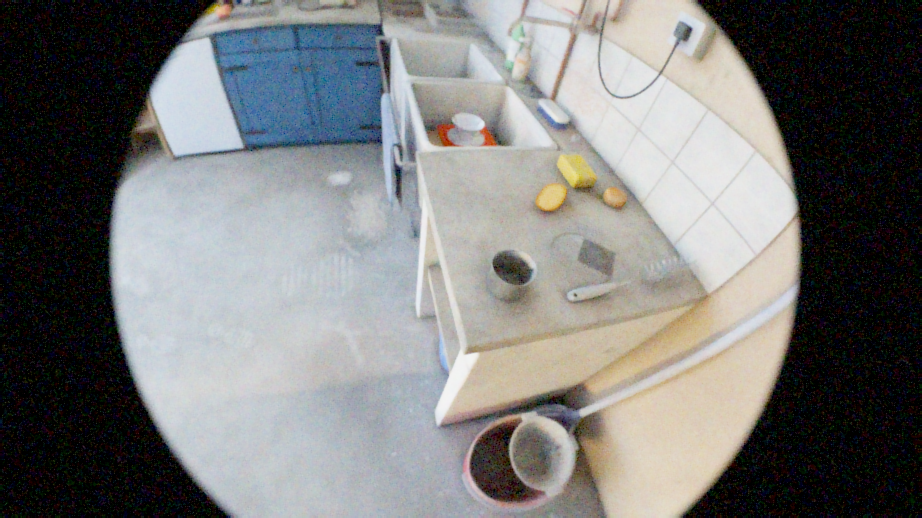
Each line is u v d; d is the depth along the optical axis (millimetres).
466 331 514
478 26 1798
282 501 931
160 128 1737
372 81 1936
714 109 583
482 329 521
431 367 1330
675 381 751
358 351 1328
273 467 996
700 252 659
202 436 1001
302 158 2115
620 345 791
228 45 1523
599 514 1030
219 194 1794
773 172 472
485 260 618
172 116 1702
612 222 753
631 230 745
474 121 1181
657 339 808
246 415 1089
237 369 1191
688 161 663
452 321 1014
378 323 1424
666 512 739
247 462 987
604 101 903
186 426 1006
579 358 779
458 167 806
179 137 1827
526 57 1188
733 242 578
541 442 1042
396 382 1269
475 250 631
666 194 735
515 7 1333
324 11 1621
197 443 979
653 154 758
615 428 989
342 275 1560
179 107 1678
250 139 2013
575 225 725
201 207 1708
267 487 949
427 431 1165
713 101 581
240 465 974
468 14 1796
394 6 1904
